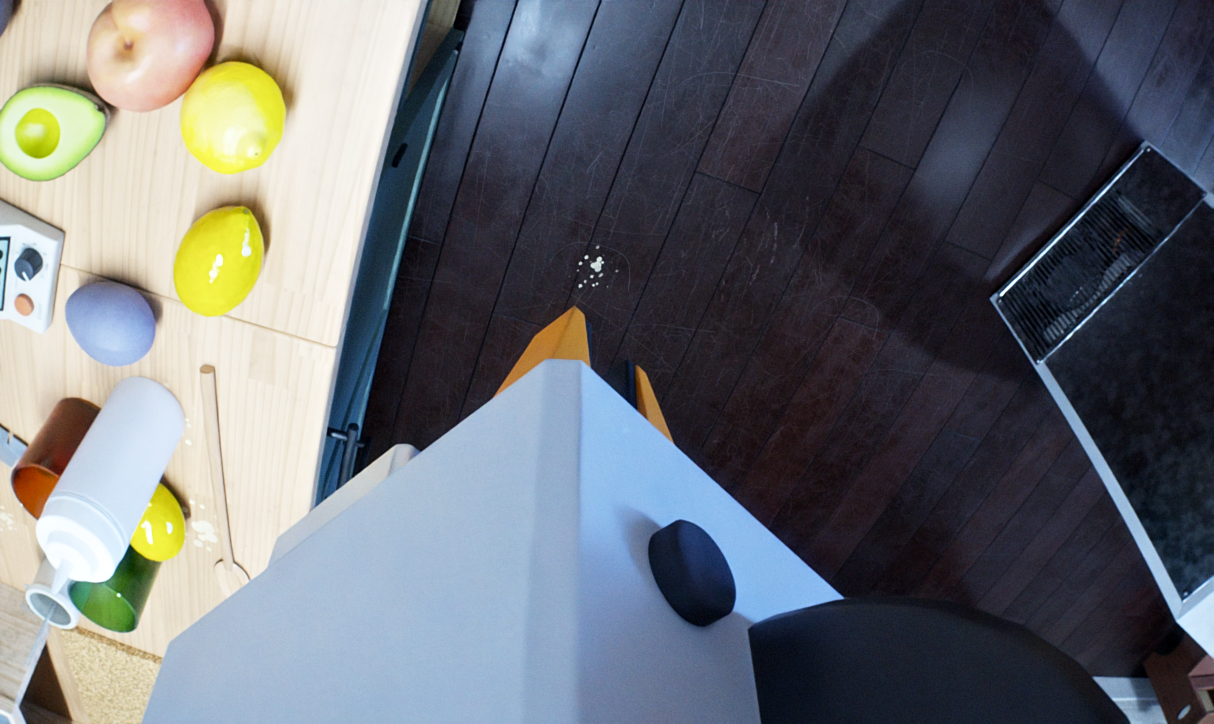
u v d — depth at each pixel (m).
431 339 1.680
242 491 0.680
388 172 0.803
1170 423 1.096
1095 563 2.134
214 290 0.504
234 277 0.507
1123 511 1.099
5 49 0.458
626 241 1.565
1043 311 1.462
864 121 1.432
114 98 0.414
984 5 1.301
